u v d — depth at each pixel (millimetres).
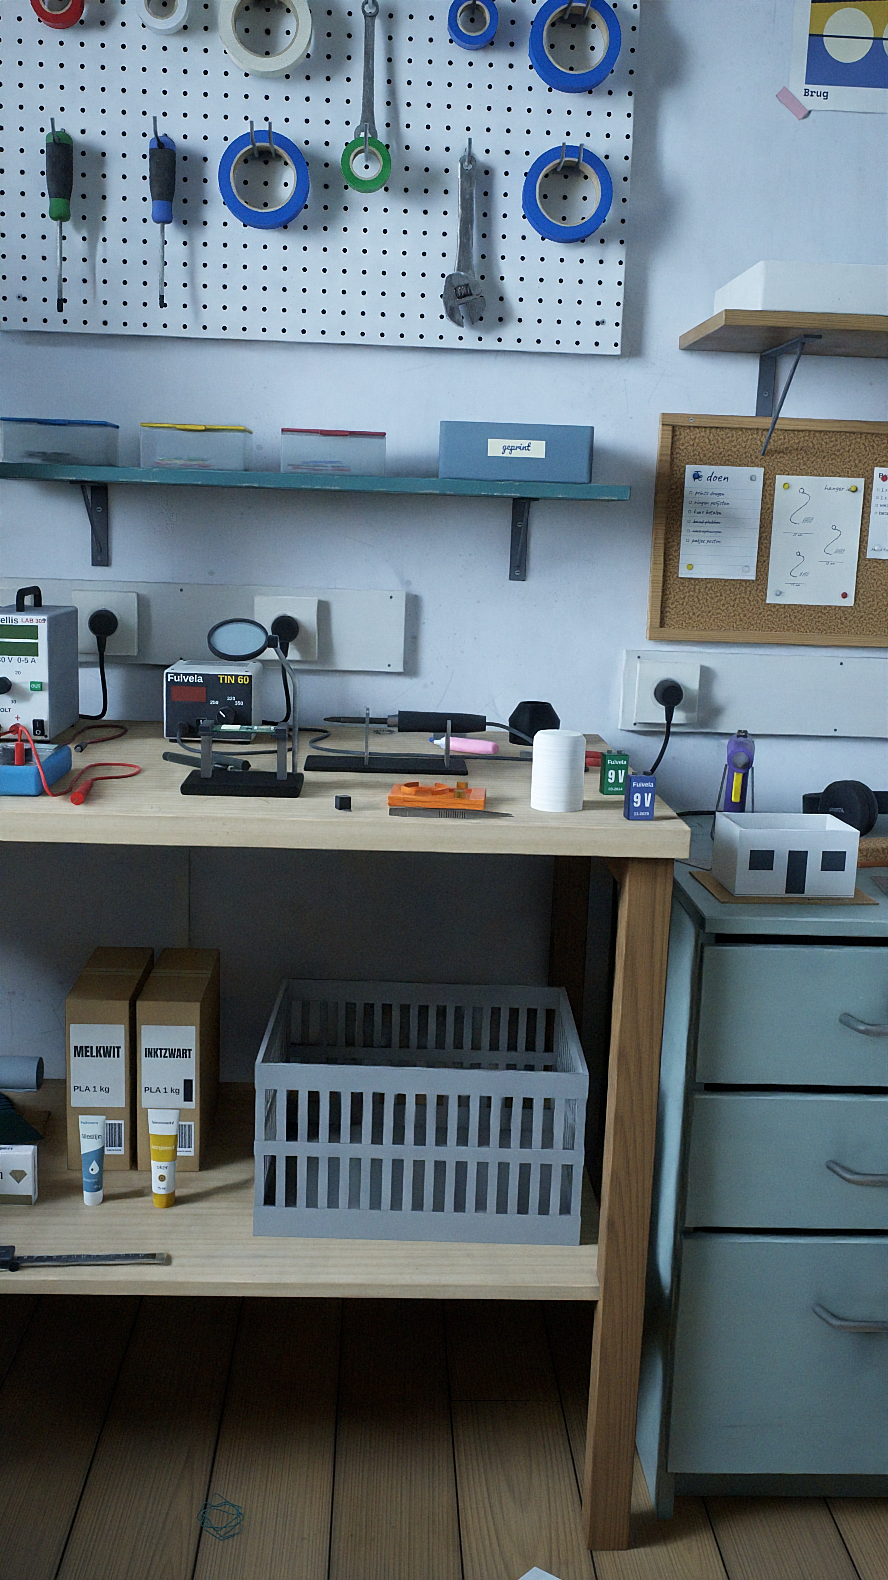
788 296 1674
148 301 1869
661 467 1941
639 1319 1517
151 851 2032
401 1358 1913
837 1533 1609
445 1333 1975
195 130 1832
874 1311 1559
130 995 1729
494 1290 1526
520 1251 1594
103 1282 1506
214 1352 1911
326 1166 1593
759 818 1613
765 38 1860
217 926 2056
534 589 1983
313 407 1925
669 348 1929
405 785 1495
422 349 1917
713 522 1961
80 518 1941
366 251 1868
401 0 1813
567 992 2007
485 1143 1852
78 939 2052
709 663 1996
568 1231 1608
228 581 1964
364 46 1804
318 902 2056
